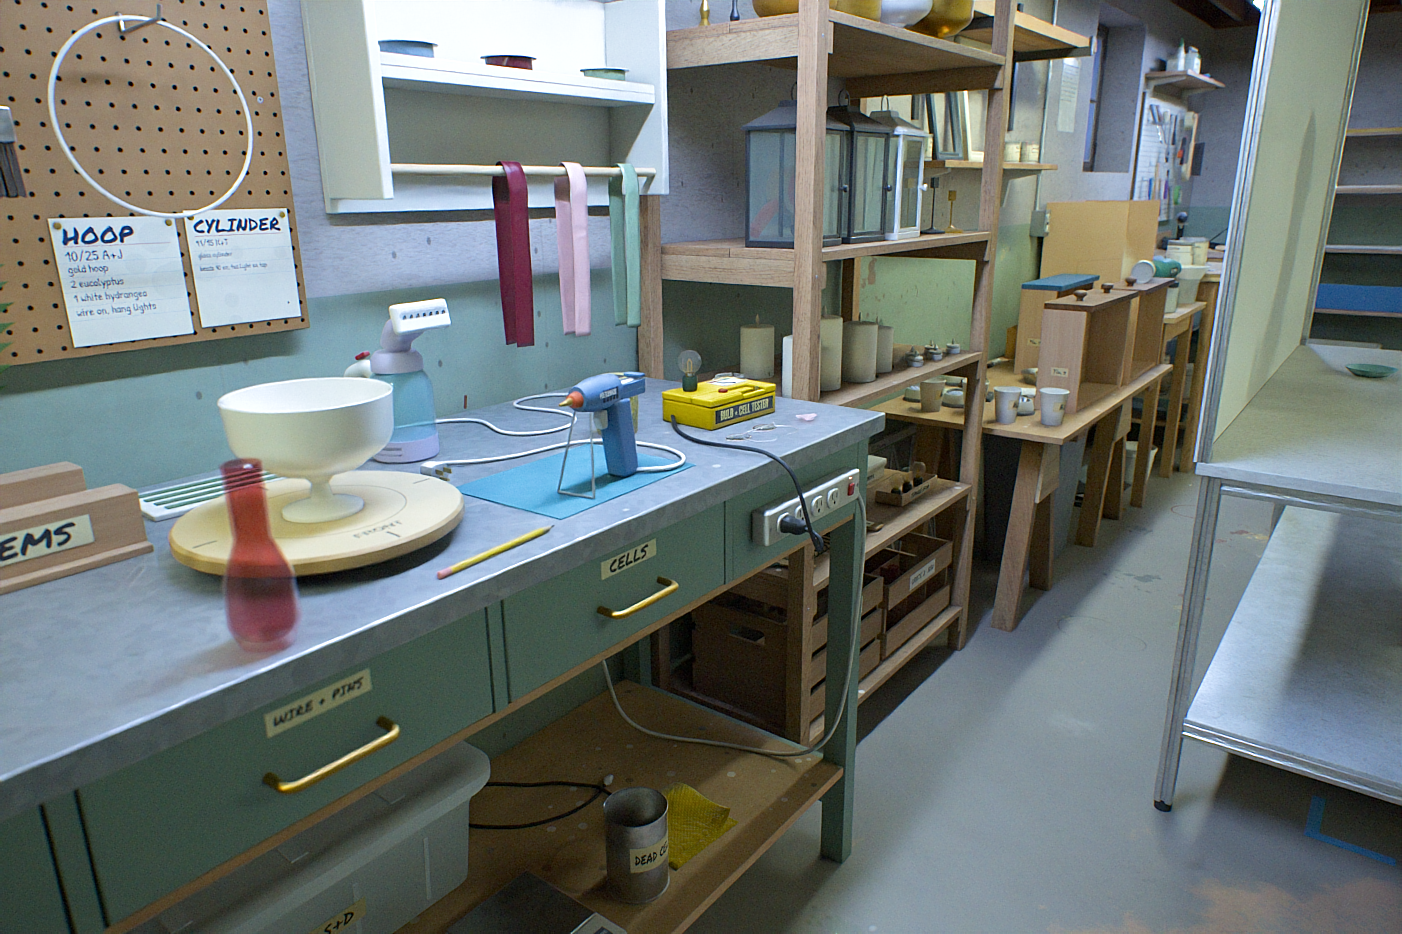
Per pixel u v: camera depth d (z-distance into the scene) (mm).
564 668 1080
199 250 1224
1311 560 2679
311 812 841
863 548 1594
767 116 1736
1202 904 1717
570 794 1689
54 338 1113
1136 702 2383
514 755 1806
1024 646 2675
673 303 2055
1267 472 1695
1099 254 3712
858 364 2023
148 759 717
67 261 1109
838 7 1823
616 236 1727
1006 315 3721
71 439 1166
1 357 1075
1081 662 2583
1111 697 2407
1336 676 2052
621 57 1729
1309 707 1932
